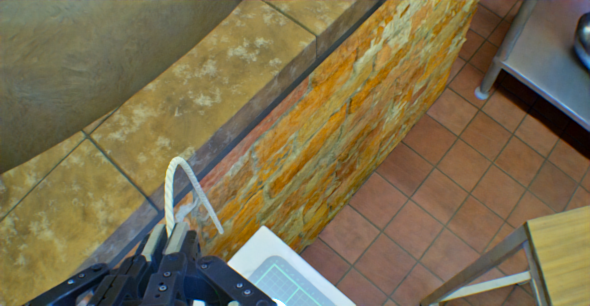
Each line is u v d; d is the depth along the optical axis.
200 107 0.612
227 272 0.221
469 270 1.047
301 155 0.967
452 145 1.771
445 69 1.614
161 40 0.593
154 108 0.615
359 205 1.694
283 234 1.258
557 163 1.713
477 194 1.685
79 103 0.570
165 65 0.631
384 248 1.626
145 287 0.239
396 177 1.730
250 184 0.860
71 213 0.562
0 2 0.426
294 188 1.084
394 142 1.707
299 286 0.706
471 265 1.031
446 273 1.576
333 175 1.294
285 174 0.961
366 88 1.031
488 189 1.690
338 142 1.143
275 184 0.954
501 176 1.708
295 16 0.665
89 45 0.517
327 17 0.662
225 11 0.659
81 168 0.586
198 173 0.630
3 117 0.513
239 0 0.674
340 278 1.595
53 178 0.582
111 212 0.560
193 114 0.608
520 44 1.646
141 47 0.574
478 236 1.621
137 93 0.627
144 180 0.574
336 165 1.265
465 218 1.651
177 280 0.214
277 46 0.645
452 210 1.667
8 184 0.582
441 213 1.665
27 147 0.574
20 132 0.546
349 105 1.025
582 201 1.645
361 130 1.221
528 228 0.748
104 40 0.527
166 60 0.626
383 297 1.558
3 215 0.566
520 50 1.635
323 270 1.607
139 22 0.546
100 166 0.586
